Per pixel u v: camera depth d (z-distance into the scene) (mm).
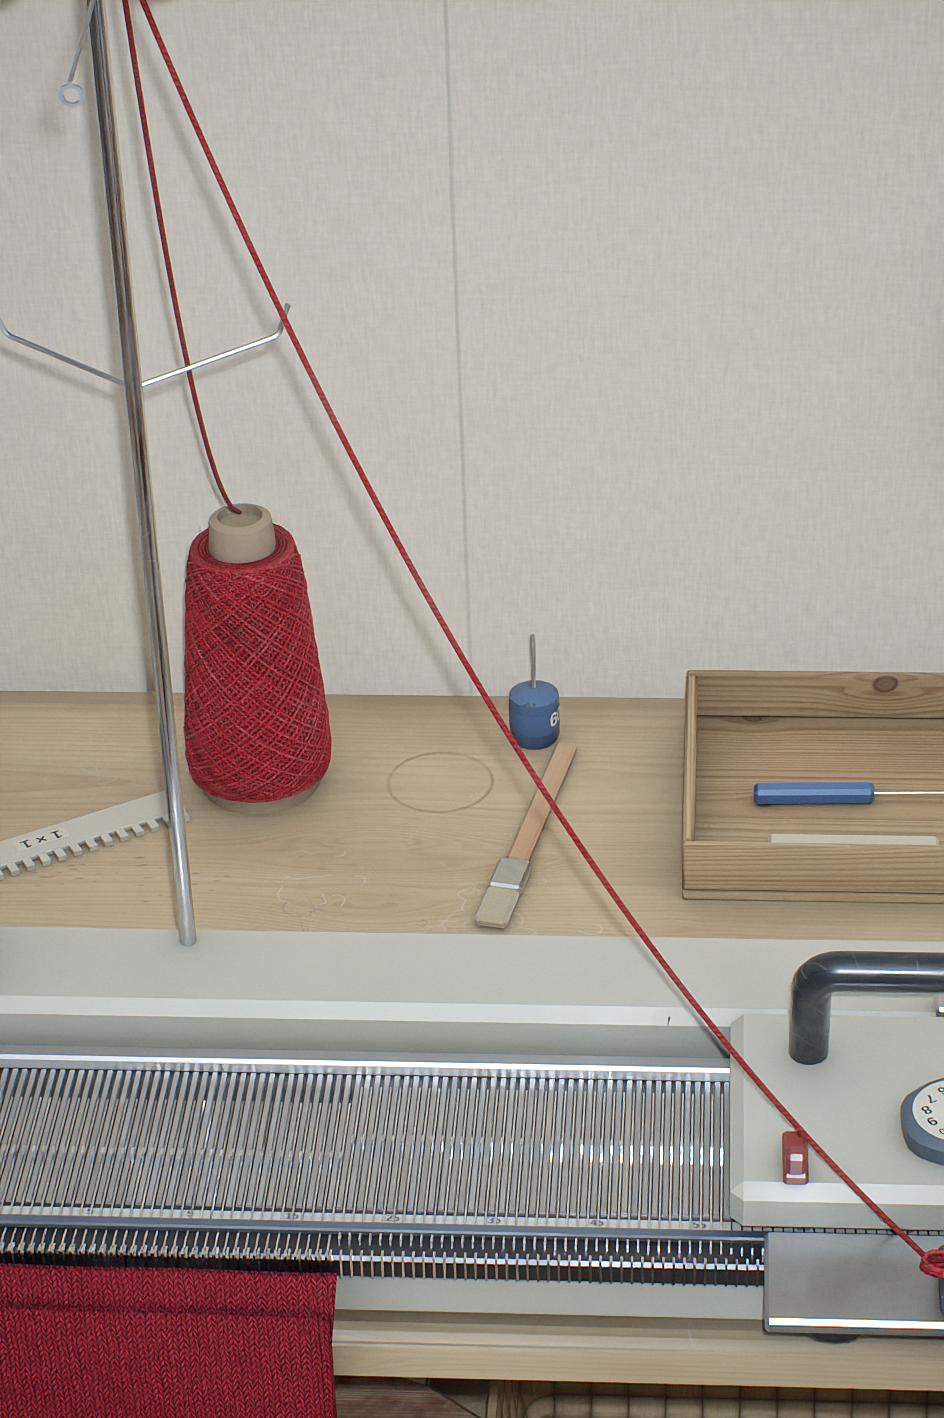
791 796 1785
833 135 1712
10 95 1730
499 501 1846
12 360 1816
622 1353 1464
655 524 1847
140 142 1739
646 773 1830
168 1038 1556
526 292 1773
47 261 1782
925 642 1878
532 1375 1475
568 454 1826
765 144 1717
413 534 1861
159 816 1805
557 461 1829
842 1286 1395
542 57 1699
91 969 1571
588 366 1795
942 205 1729
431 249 1763
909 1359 1455
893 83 1694
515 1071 1532
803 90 1699
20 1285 1445
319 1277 1431
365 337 1794
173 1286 1439
